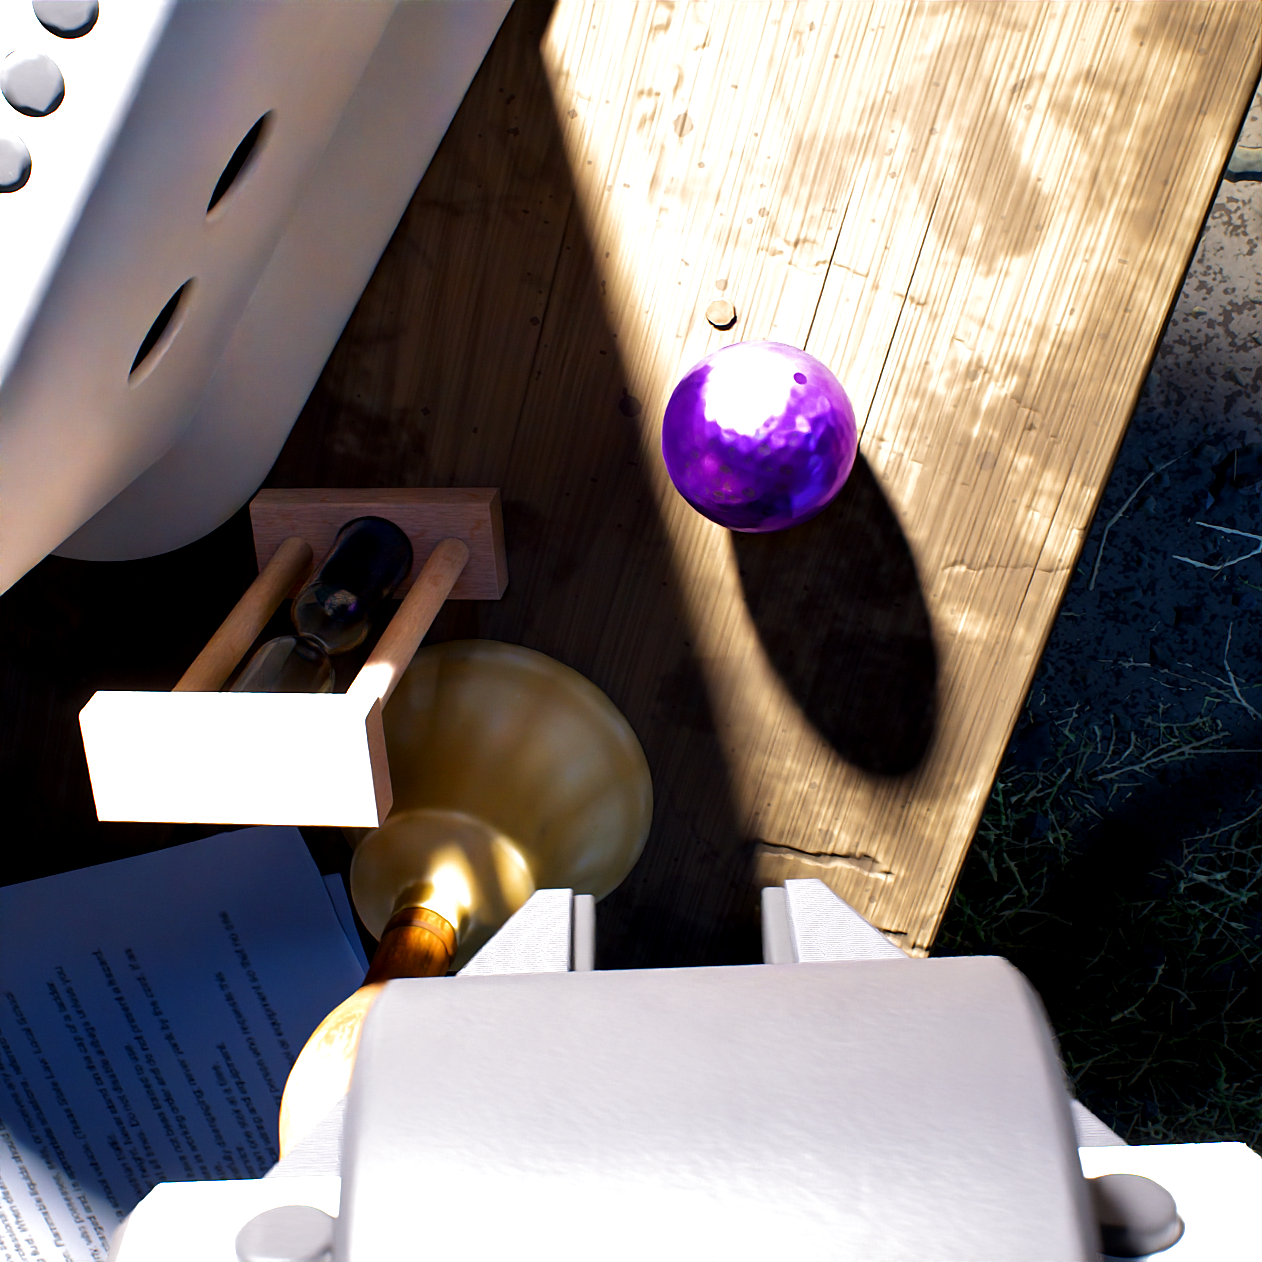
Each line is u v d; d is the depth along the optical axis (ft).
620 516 1.902
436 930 1.796
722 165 1.769
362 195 1.787
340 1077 1.609
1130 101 1.699
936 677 1.914
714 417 1.718
